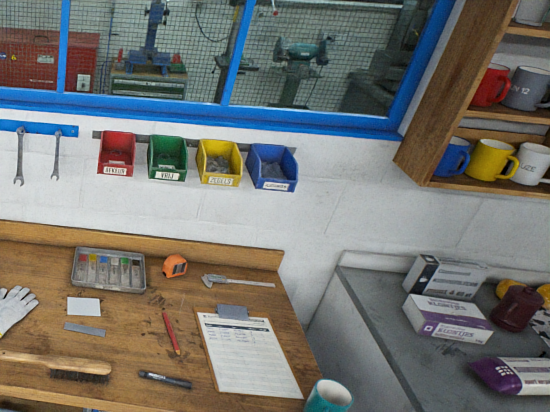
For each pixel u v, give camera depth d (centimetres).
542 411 116.8
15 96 156.2
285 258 169.4
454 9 124.7
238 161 141.3
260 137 147.8
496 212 148.9
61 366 123.3
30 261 169.7
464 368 128.2
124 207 168.3
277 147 147.4
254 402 123.3
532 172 128.4
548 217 147.0
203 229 168.2
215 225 166.6
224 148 150.2
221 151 150.9
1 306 145.6
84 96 152.8
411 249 160.1
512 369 120.8
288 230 163.6
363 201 153.8
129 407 122.0
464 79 118.6
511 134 134.7
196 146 152.1
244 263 169.7
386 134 141.6
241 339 141.0
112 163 142.3
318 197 155.5
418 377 125.2
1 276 162.2
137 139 153.3
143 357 134.5
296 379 129.5
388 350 133.3
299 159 149.7
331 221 159.2
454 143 133.8
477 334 134.4
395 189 150.2
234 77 142.9
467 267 145.2
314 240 164.0
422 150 131.7
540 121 117.8
